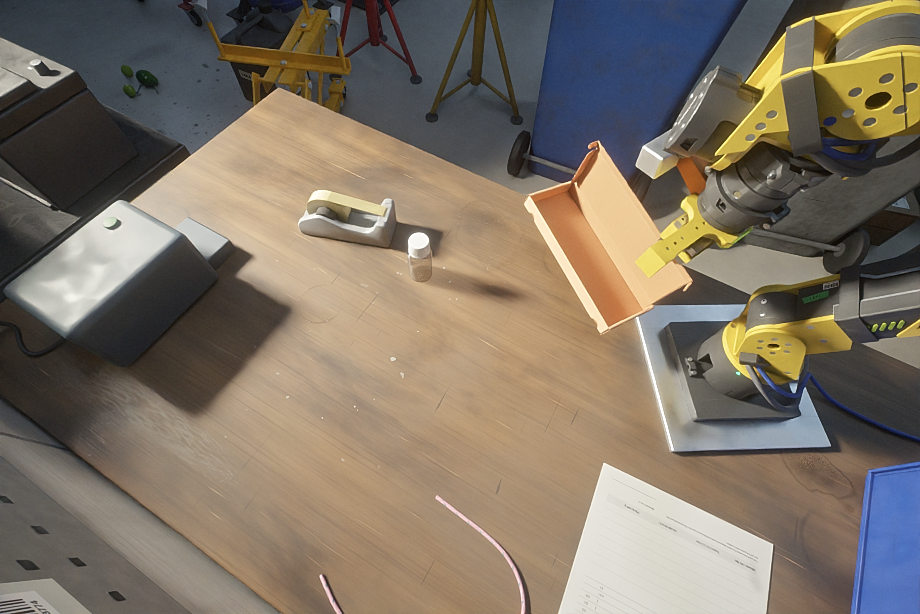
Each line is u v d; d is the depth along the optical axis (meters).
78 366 0.581
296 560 0.482
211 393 0.570
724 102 0.316
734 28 2.719
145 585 0.307
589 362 0.611
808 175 0.316
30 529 0.284
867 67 0.251
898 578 0.447
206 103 2.197
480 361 0.606
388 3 2.068
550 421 0.568
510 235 0.716
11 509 0.292
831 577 0.493
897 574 0.450
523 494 0.524
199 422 0.551
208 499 0.509
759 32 2.707
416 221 0.723
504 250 0.701
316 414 0.562
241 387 0.575
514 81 2.376
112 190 0.797
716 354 0.550
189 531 0.492
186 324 0.617
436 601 0.468
